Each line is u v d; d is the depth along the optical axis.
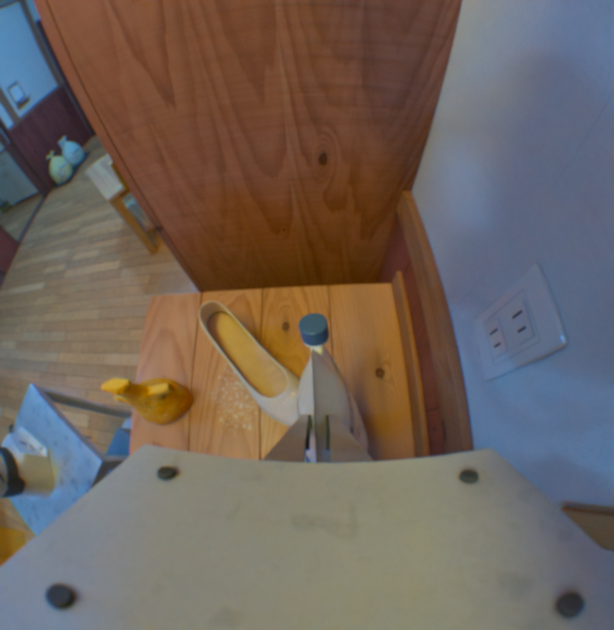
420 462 0.084
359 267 0.655
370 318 0.524
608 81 0.061
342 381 0.248
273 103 0.292
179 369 0.489
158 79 0.233
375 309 0.532
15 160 1.568
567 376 0.144
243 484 0.074
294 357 0.496
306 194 0.445
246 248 0.571
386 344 0.502
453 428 0.293
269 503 0.066
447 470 0.077
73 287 1.566
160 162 0.352
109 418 1.201
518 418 0.198
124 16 0.143
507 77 0.148
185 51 0.208
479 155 0.228
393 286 0.542
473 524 0.050
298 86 0.271
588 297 0.125
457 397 0.294
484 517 0.052
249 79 0.257
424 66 0.236
